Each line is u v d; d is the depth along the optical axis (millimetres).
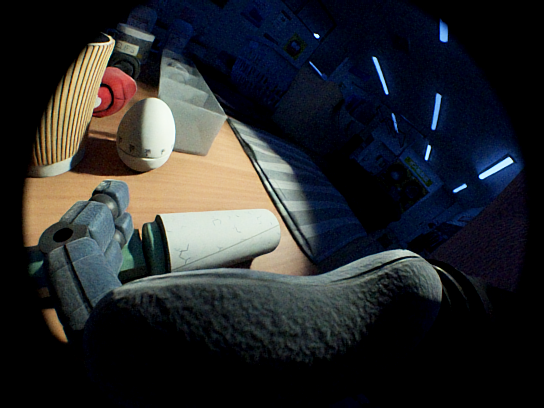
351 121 699
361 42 2077
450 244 150
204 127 291
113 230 54
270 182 292
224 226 119
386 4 972
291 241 238
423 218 5191
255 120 482
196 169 208
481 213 131
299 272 208
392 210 478
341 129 715
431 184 4503
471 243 116
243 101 568
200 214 116
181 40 380
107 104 135
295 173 389
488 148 1418
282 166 360
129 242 81
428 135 3050
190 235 98
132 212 121
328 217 356
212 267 115
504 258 71
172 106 269
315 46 2304
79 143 90
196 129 269
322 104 542
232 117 421
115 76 123
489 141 1317
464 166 2418
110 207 53
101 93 119
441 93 1587
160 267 86
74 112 67
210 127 306
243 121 452
